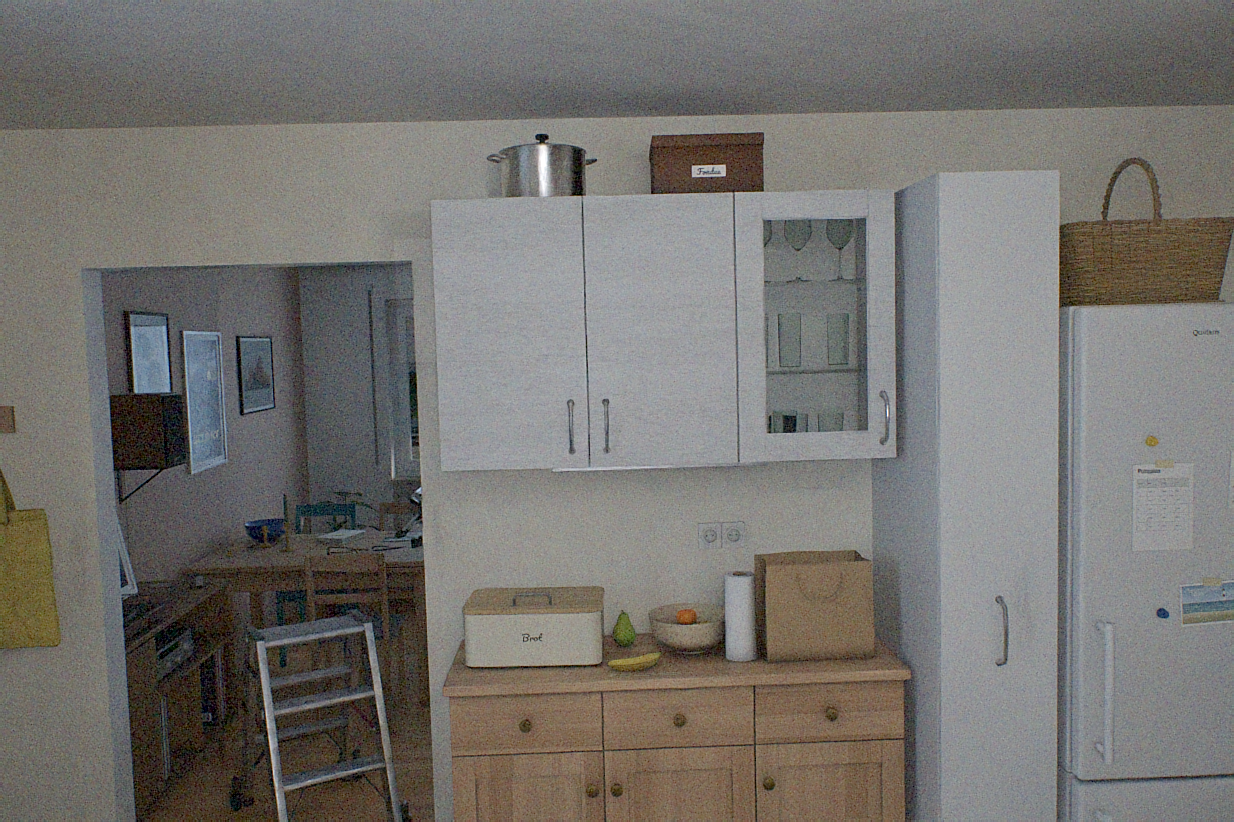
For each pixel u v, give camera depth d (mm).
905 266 2691
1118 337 2402
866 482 3068
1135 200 3033
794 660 2754
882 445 2724
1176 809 2492
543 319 2670
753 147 2697
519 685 2633
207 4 1910
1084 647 2455
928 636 2596
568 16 2038
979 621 2510
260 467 6217
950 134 3001
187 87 2500
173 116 2799
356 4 1933
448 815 3100
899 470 2794
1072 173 3021
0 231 2932
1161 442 2424
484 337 2668
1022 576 2505
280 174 2946
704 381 2696
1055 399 2476
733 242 2672
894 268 2691
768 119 2980
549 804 2688
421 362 2998
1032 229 2444
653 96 2721
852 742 2695
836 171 2998
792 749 2691
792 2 1990
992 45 2326
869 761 2700
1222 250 2597
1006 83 2685
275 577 5003
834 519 3073
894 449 2726
